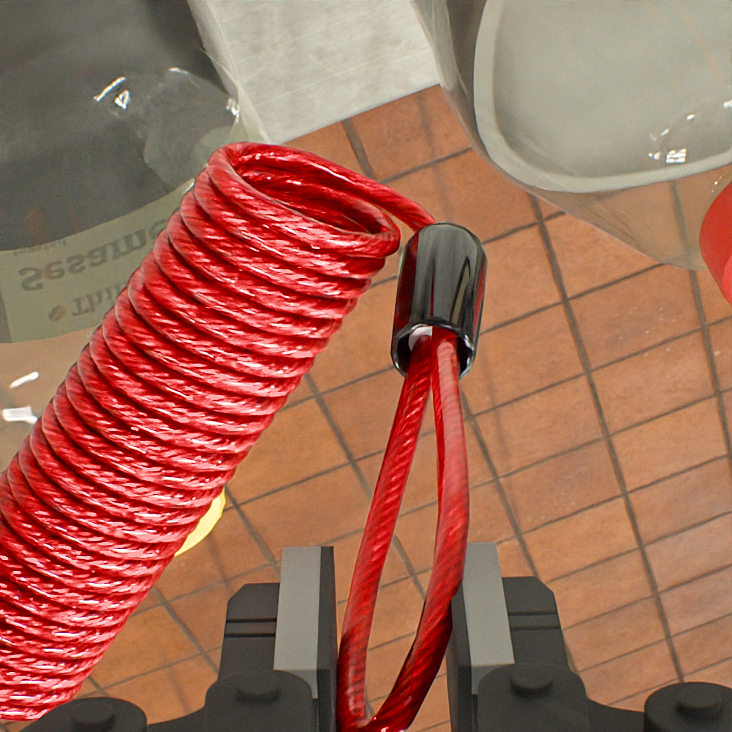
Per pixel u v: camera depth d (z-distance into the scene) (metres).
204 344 0.316
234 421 0.326
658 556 2.857
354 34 0.669
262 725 0.210
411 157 2.051
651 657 3.111
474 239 0.323
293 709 0.213
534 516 2.675
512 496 2.620
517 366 2.392
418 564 2.692
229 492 2.439
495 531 2.678
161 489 0.331
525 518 2.673
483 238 2.186
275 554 2.578
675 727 0.206
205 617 2.655
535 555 2.758
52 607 0.341
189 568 2.550
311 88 0.684
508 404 2.450
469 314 0.305
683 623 3.048
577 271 2.277
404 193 2.093
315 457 2.429
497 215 2.161
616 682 3.148
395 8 0.664
